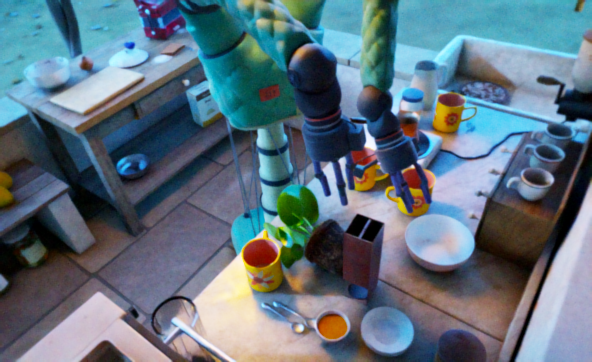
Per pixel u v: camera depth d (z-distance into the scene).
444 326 0.891
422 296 0.947
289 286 0.997
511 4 4.203
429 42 3.762
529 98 1.755
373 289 0.951
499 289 0.943
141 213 2.487
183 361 0.629
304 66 0.635
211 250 2.235
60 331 0.680
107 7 5.198
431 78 1.394
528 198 0.894
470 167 1.241
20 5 5.557
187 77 2.210
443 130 1.361
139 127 2.838
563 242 0.888
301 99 0.670
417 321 0.905
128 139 2.802
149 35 2.367
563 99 1.064
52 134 2.258
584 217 0.745
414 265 1.009
